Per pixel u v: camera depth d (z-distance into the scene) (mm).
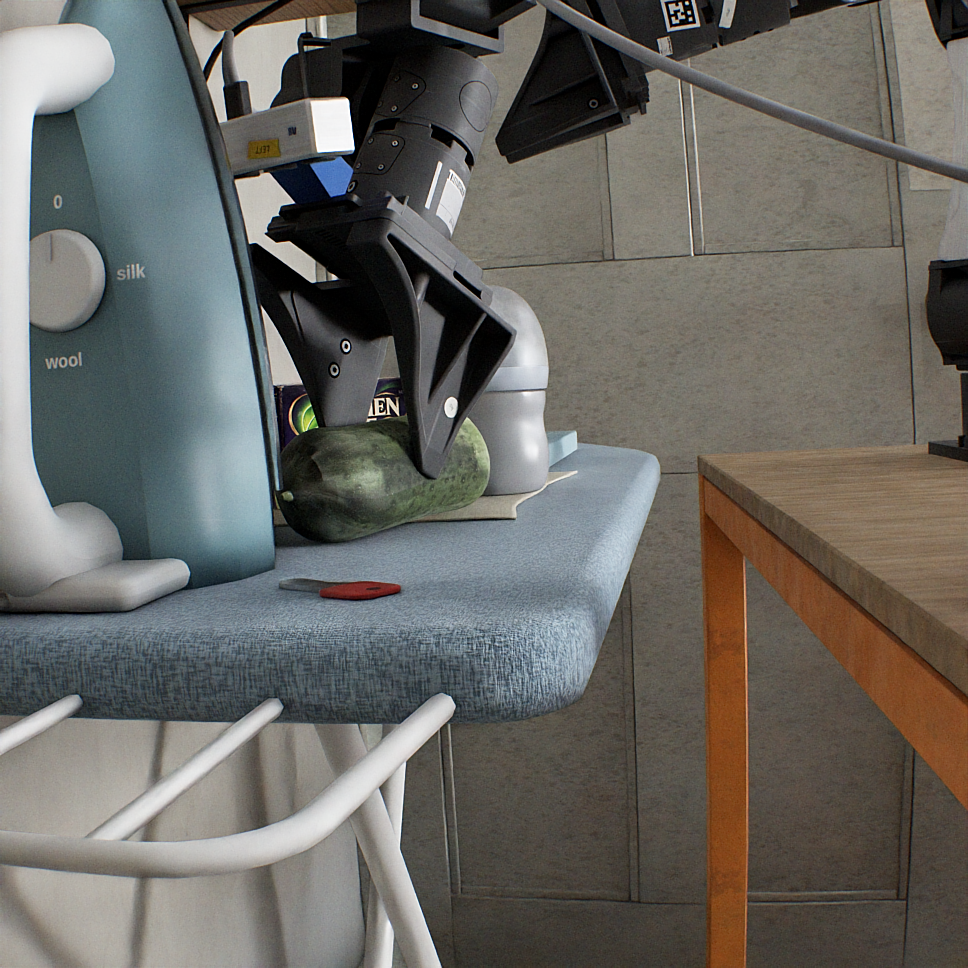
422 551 525
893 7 1446
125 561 447
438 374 586
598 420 1600
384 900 759
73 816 913
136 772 1031
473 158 617
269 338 1422
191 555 453
